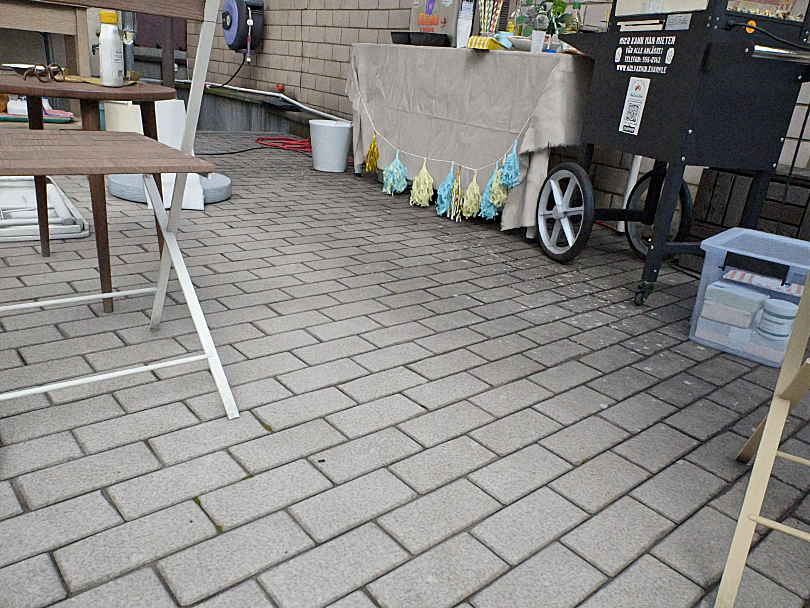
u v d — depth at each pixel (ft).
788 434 4.337
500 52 8.573
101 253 4.963
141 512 2.991
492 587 2.768
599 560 2.992
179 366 4.385
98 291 5.533
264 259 6.875
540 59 7.998
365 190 11.222
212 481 3.258
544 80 7.997
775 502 3.572
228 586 2.637
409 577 2.775
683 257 8.238
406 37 11.013
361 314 5.638
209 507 3.068
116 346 4.576
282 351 4.782
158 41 28.567
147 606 2.496
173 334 4.861
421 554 2.929
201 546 2.824
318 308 5.677
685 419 4.391
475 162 9.286
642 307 6.608
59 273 5.850
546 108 7.909
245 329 5.084
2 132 3.782
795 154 6.290
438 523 3.126
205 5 3.307
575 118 8.200
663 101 6.242
